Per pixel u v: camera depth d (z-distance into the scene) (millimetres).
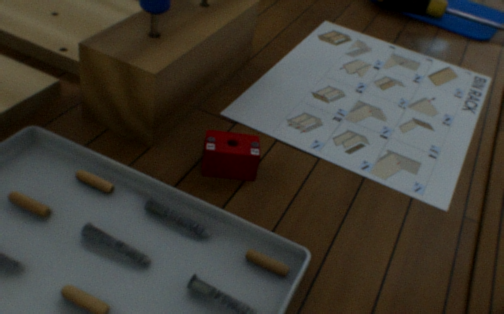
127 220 372
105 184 384
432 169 481
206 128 476
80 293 311
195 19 484
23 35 519
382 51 658
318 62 609
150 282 334
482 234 425
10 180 384
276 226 394
